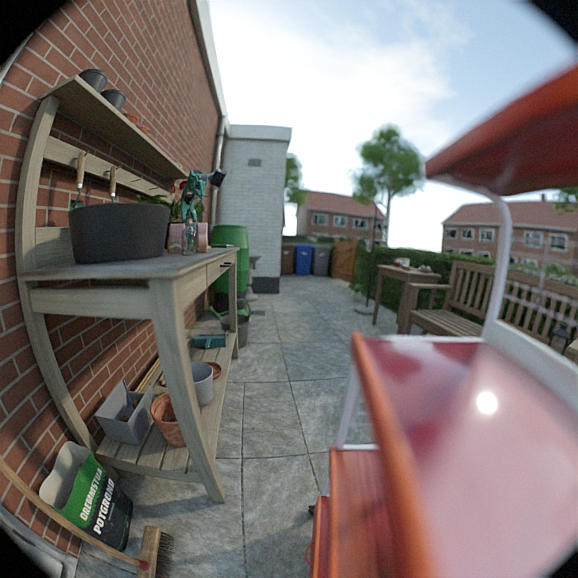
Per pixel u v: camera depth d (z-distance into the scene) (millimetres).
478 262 1714
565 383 130
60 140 269
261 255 3321
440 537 56
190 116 1356
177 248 640
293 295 3809
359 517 251
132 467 458
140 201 747
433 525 66
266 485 662
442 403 182
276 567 323
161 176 1152
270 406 1154
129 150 685
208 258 557
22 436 174
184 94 1093
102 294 336
